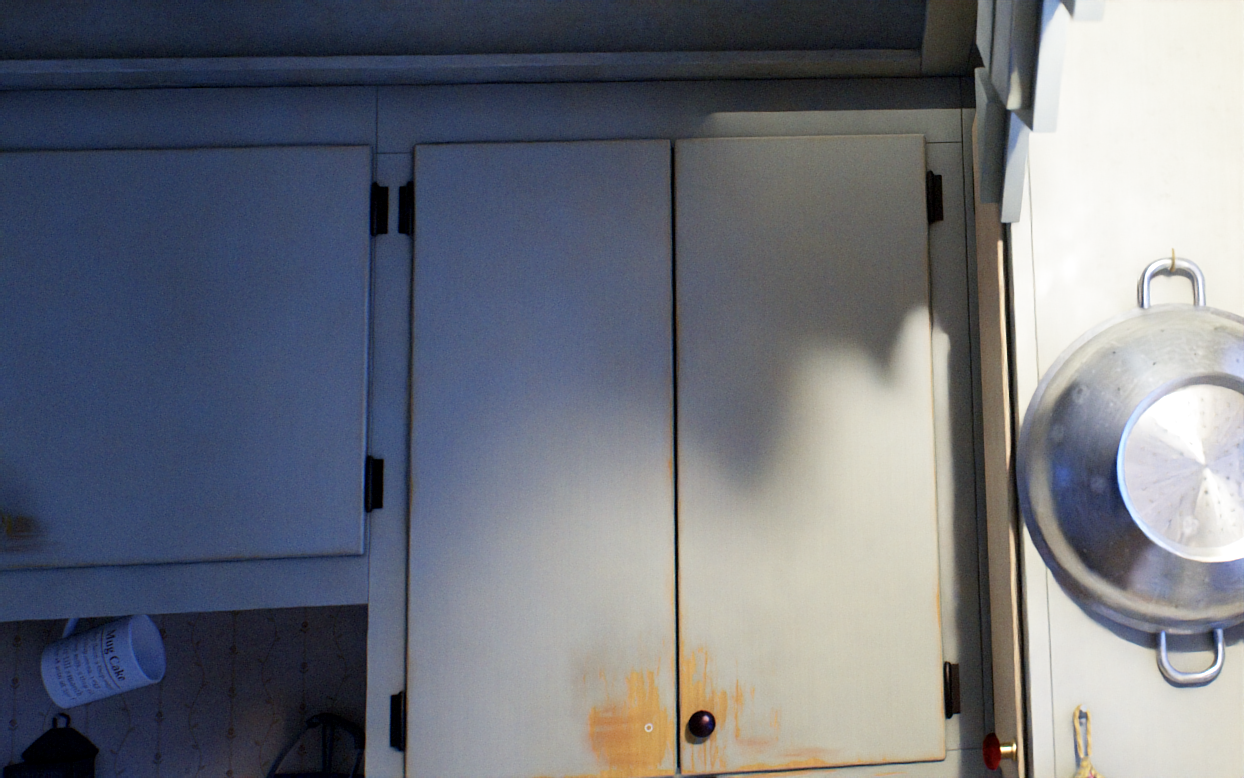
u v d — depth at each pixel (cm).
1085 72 154.4
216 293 179.1
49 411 175.3
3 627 201.7
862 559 182.0
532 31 187.3
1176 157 154.0
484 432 179.8
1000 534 161.8
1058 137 153.1
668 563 179.7
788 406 183.8
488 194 183.9
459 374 180.5
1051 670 145.4
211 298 178.9
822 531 182.0
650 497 180.6
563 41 187.5
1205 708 146.3
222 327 178.6
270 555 175.4
